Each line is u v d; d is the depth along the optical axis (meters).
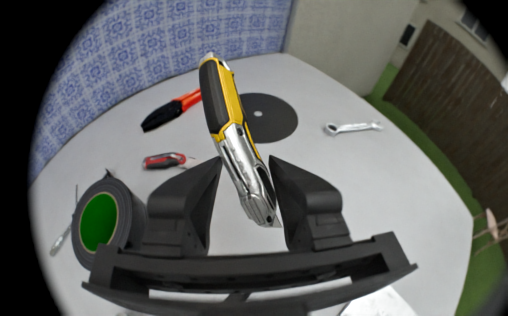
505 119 0.971
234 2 0.408
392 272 0.052
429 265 0.316
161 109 0.379
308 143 0.430
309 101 0.535
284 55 0.739
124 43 0.268
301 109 0.501
